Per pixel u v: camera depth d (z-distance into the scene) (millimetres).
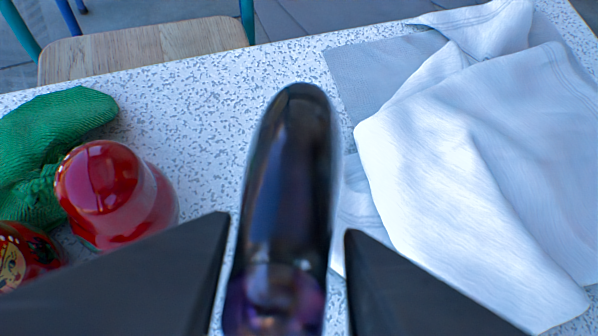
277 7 1348
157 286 57
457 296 70
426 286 72
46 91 287
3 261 164
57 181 173
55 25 1239
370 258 81
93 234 190
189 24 697
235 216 260
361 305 74
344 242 95
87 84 293
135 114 285
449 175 241
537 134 278
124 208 178
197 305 54
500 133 261
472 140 249
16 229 187
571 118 301
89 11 1275
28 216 210
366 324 70
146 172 189
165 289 56
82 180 169
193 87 300
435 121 264
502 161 254
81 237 194
